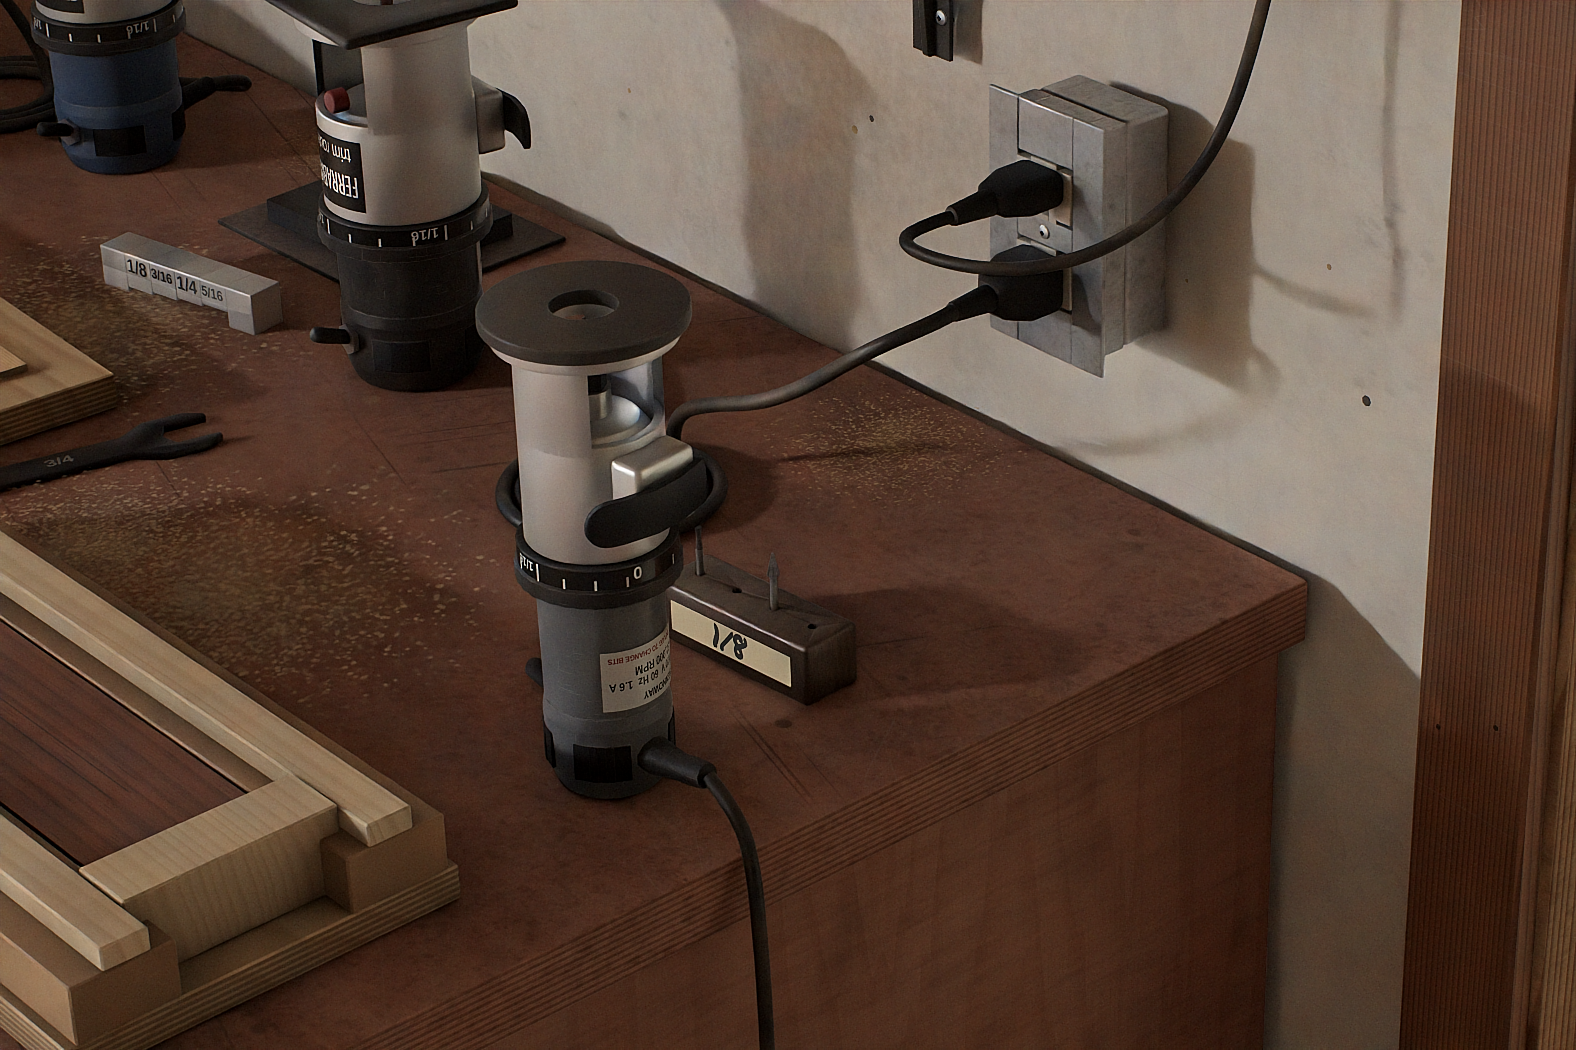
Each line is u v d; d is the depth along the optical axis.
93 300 1.883
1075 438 1.703
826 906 1.488
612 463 1.377
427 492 1.690
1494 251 1.440
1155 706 1.557
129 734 1.434
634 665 1.426
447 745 1.498
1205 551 1.620
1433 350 1.506
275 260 1.920
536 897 1.401
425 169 1.718
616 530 1.363
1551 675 1.508
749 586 1.548
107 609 1.499
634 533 1.368
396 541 1.650
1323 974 1.692
